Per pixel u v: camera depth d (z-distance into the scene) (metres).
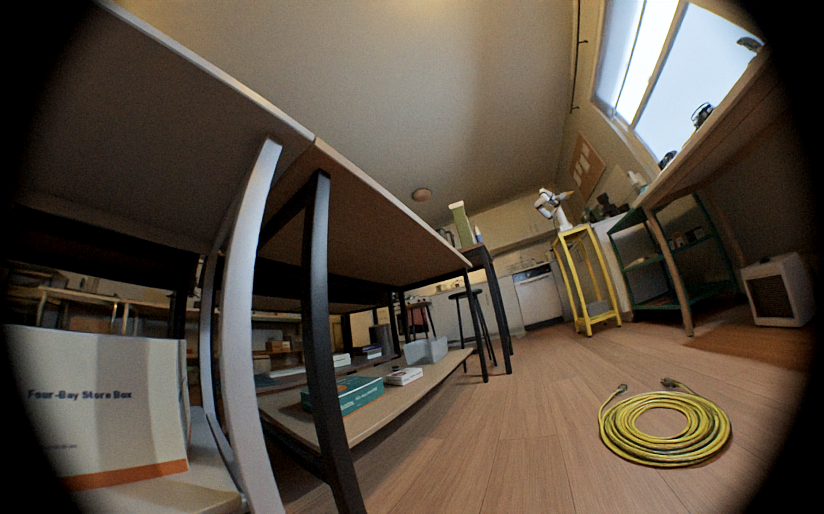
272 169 0.235
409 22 0.876
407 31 0.943
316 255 0.279
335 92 1.344
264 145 0.226
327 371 0.230
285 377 0.733
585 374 0.644
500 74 1.316
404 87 1.429
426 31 0.953
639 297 0.977
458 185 3.003
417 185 2.876
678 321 0.547
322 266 0.284
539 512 0.159
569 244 2.205
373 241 0.682
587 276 1.683
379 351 1.383
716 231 0.366
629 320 1.022
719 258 0.395
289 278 0.822
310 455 0.219
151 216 0.260
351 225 0.556
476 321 1.134
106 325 0.515
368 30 0.895
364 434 0.289
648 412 0.238
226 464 0.150
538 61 1.132
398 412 0.392
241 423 0.114
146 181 0.184
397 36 0.974
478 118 1.833
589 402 0.437
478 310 1.650
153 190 0.210
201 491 0.072
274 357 2.434
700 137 0.189
